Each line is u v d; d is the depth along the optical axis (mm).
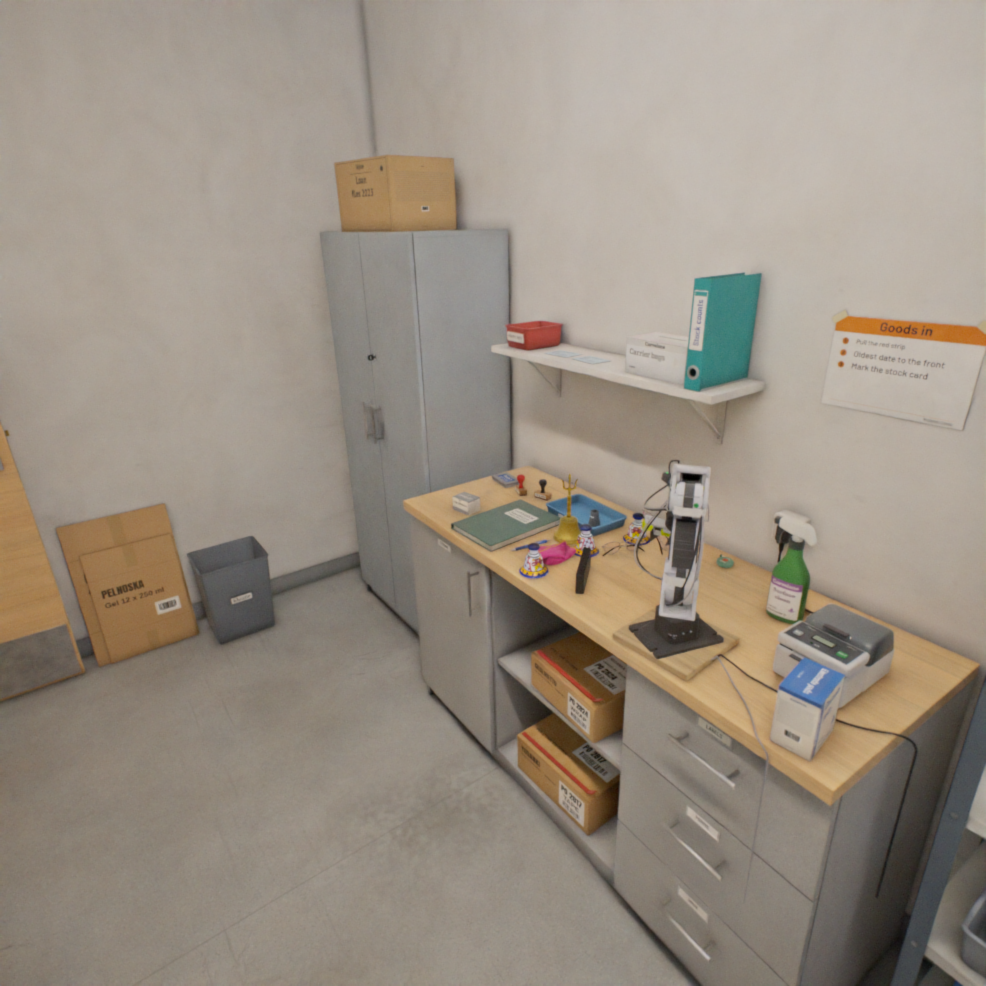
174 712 2654
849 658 1292
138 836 2129
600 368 1910
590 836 1964
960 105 1247
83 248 2559
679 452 1997
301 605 3363
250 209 2851
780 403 1682
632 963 1732
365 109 3003
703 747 1396
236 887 1955
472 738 2471
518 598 2116
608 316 2102
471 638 2200
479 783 2276
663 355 1721
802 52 1447
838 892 1332
